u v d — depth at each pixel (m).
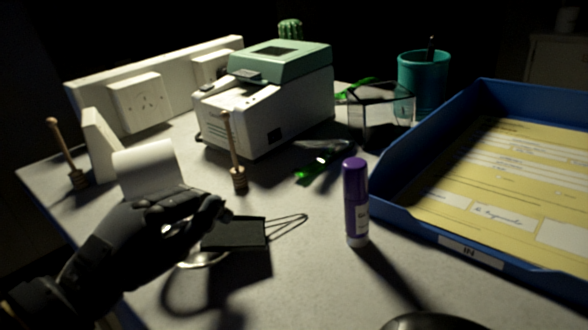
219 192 0.498
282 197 0.474
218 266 0.381
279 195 0.478
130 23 1.262
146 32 1.918
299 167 0.533
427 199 0.429
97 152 0.524
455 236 0.376
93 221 0.469
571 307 0.302
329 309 0.323
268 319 0.321
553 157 0.477
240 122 0.510
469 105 0.600
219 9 2.188
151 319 0.333
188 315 0.332
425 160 0.505
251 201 0.473
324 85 0.603
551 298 0.311
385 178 0.451
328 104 0.625
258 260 0.382
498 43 2.023
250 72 0.558
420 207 0.417
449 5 2.210
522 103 0.578
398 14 2.451
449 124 0.558
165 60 0.701
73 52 1.404
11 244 1.440
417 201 0.427
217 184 0.516
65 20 1.330
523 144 0.512
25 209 1.441
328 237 0.402
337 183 0.489
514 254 0.345
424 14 2.334
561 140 0.511
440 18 2.279
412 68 0.582
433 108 0.609
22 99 1.335
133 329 0.673
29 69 1.325
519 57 1.992
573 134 0.521
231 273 0.371
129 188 0.452
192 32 2.098
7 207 1.395
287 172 0.525
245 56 0.580
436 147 0.532
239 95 0.562
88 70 1.770
